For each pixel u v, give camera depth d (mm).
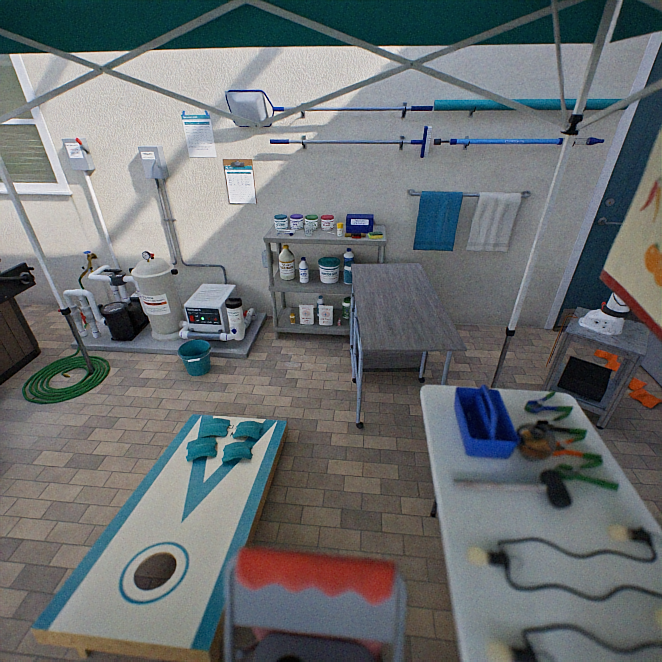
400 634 893
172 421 2401
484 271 3097
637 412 2444
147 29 1697
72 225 3245
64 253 3404
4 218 3274
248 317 3162
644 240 1232
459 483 1141
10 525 1824
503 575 945
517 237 2921
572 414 1417
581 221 2809
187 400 2566
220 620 1259
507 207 2713
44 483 2021
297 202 2945
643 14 1358
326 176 2818
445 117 2536
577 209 2767
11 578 1623
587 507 1099
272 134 2699
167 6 1644
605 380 2334
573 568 958
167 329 3055
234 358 2973
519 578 939
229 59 2481
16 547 1735
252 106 2497
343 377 2765
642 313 1241
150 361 2946
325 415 2438
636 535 997
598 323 2179
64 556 1699
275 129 2680
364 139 2657
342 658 1030
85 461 2142
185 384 2709
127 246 3302
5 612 1516
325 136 2672
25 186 3083
